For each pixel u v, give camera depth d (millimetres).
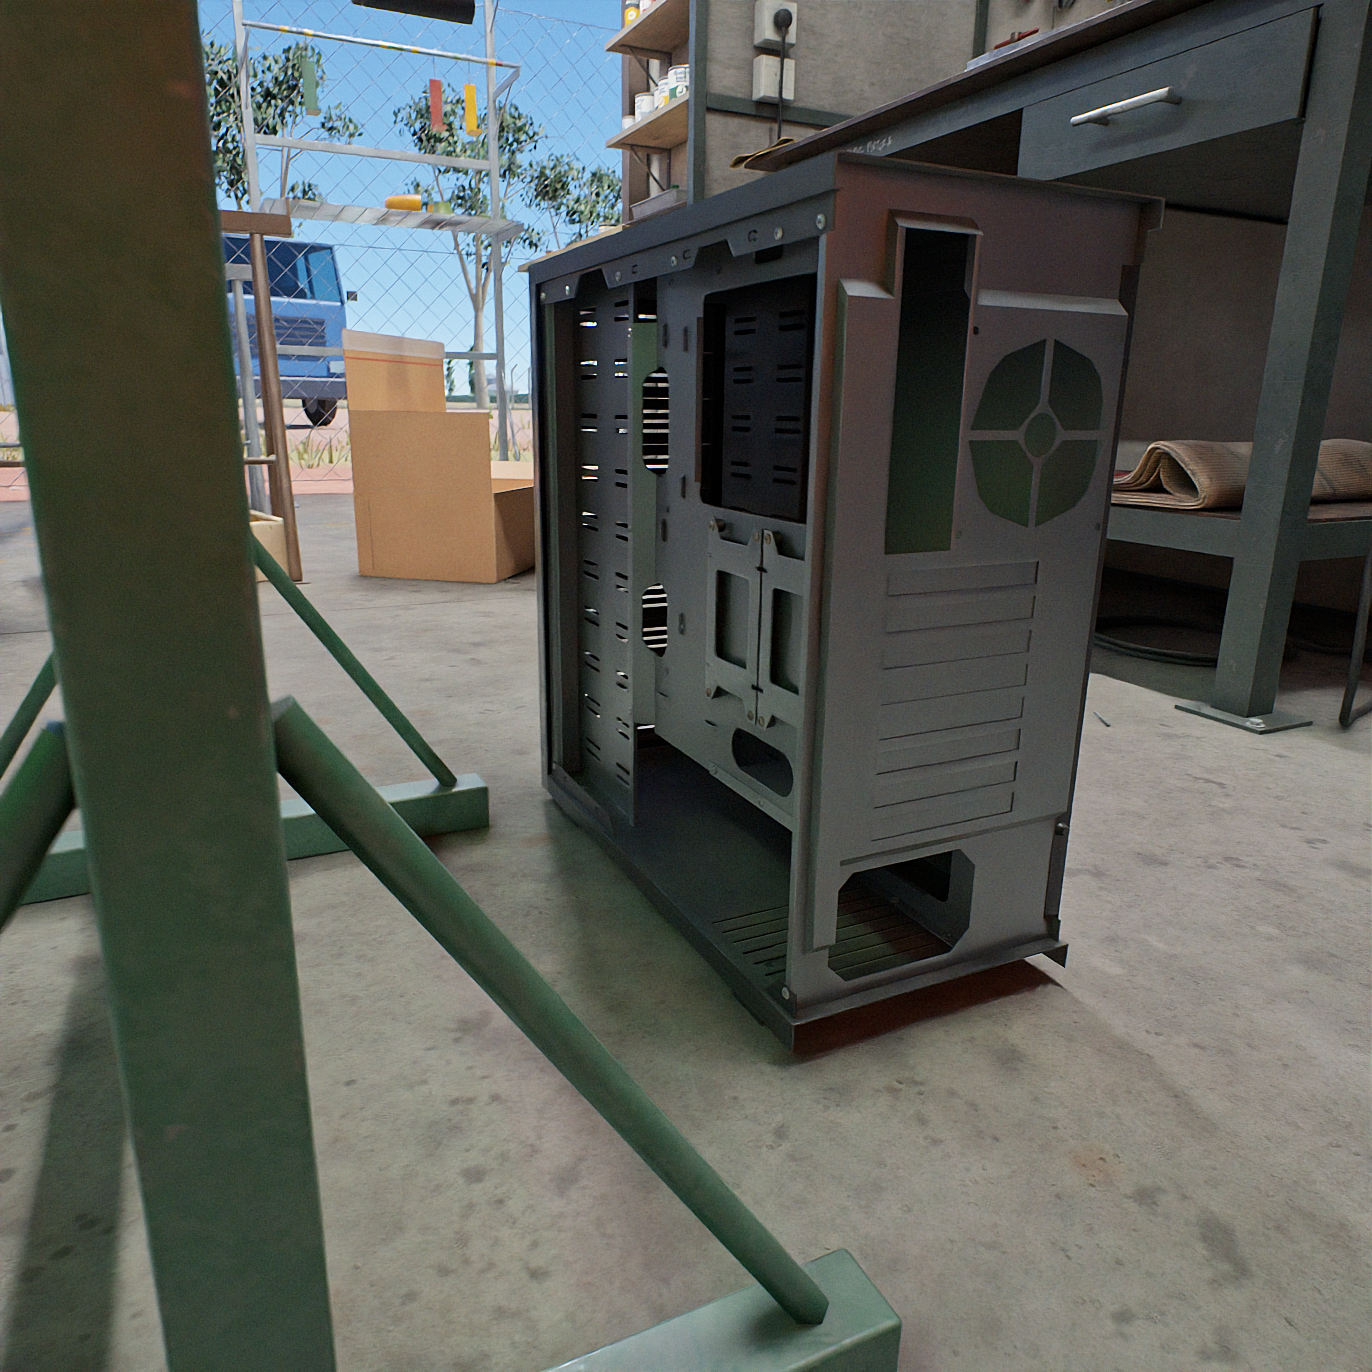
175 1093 235
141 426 199
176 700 214
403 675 1407
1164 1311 429
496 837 888
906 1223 474
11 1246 454
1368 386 1728
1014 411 658
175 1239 244
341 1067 579
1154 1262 454
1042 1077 579
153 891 222
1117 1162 514
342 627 1699
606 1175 501
